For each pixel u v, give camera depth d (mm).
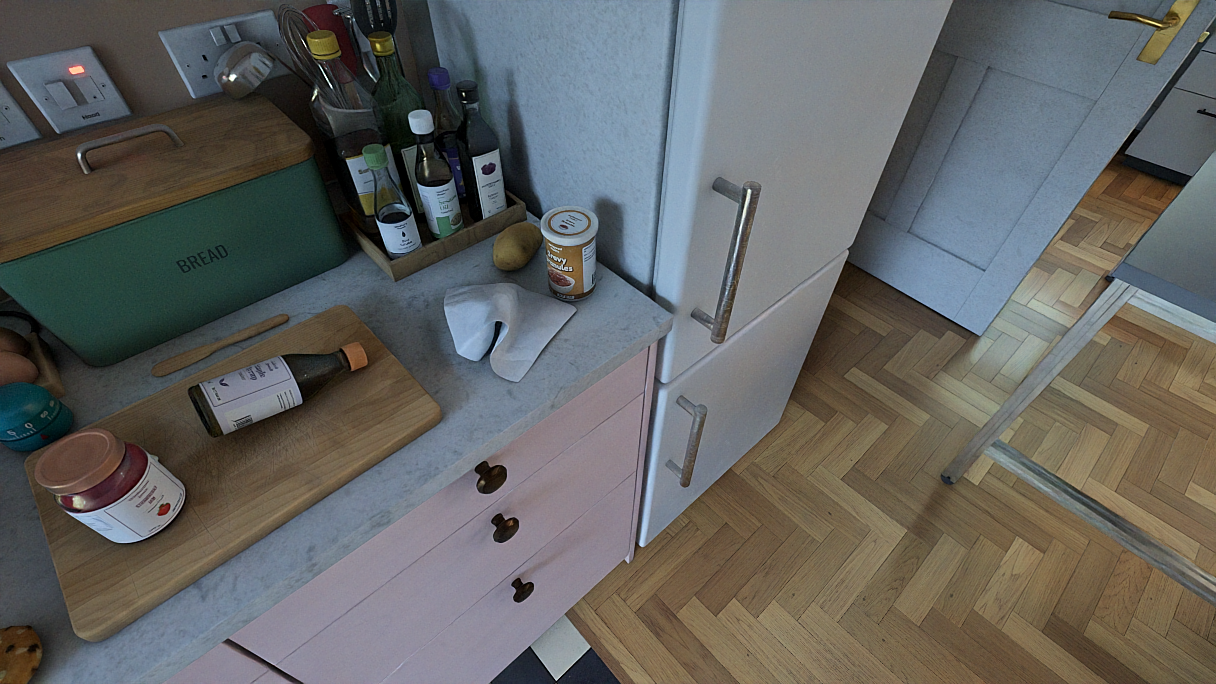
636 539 1436
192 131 731
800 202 899
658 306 796
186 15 741
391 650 813
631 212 776
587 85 712
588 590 1338
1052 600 1413
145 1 707
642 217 763
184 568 518
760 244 884
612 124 714
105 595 500
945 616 1382
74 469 470
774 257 953
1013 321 2094
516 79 820
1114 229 2508
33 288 603
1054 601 1411
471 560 828
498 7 767
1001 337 2036
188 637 497
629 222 790
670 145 660
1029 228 1739
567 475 892
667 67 610
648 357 857
